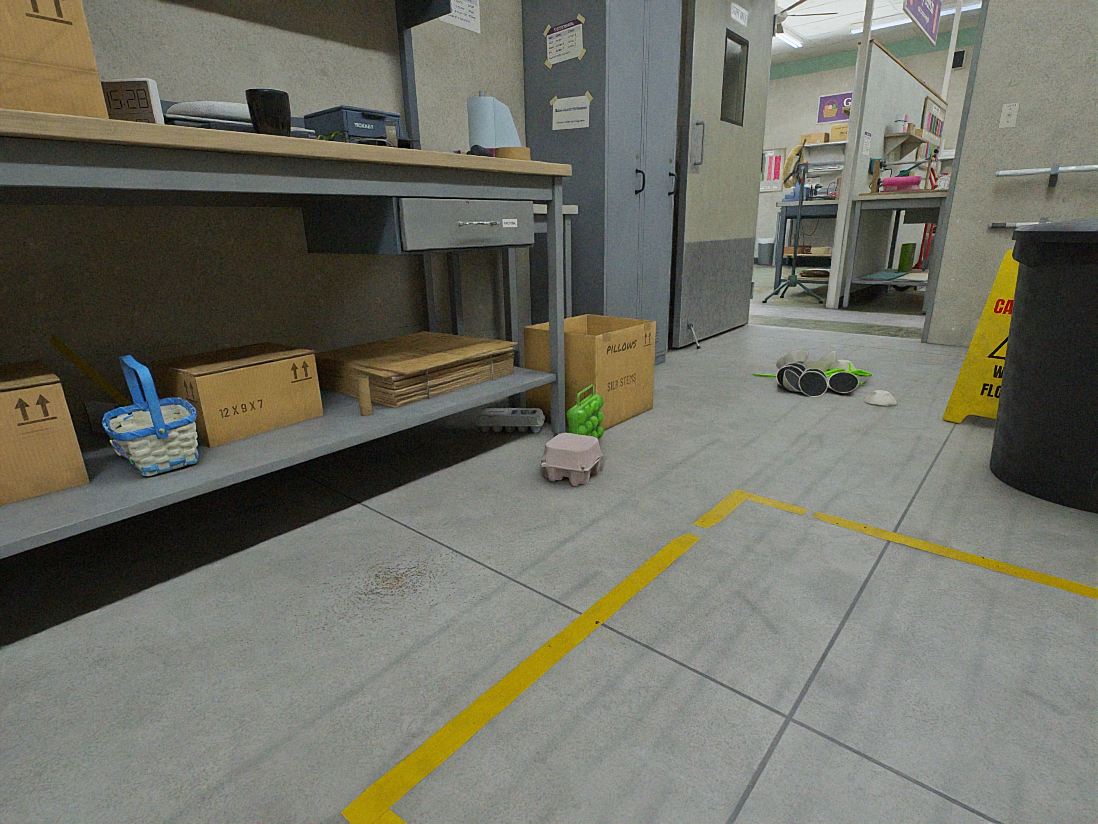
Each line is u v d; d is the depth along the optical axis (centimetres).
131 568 132.2
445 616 113.5
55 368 155.5
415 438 210.5
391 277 228.5
